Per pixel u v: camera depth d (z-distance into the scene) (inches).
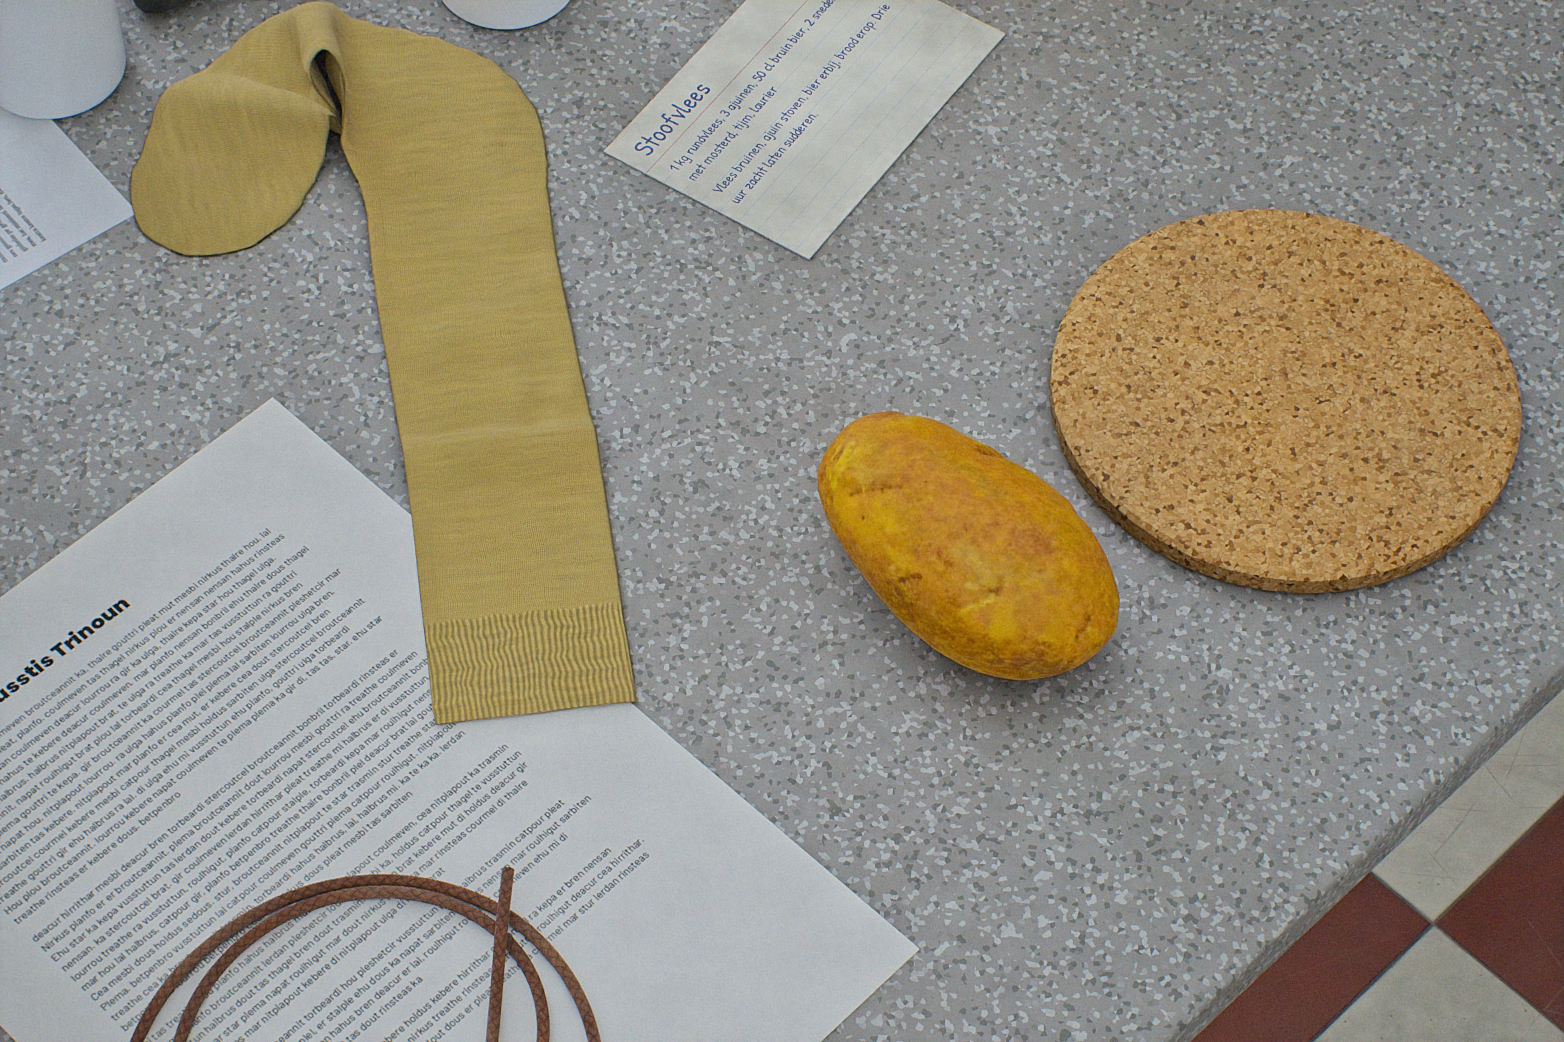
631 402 49.05
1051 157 52.12
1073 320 49.57
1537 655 46.80
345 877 44.02
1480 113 52.90
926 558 44.89
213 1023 42.90
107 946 43.51
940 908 44.17
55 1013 42.92
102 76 51.84
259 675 46.05
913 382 49.40
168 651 46.25
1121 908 44.24
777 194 51.46
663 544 47.55
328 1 53.72
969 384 49.41
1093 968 43.70
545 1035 42.72
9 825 44.55
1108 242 51.11
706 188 51.49
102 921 43.73
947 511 45.00
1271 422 48.53
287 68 52.55
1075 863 44.63
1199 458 48.11
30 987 43.13
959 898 44.27
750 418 48.93
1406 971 78.30
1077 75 53.17
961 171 51.90
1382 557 47.15
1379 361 49.26
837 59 53.18
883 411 49.07
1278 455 48.18
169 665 46.11
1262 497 47.72
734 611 46.90
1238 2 54.22
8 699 45.72
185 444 48.39
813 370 49.49
